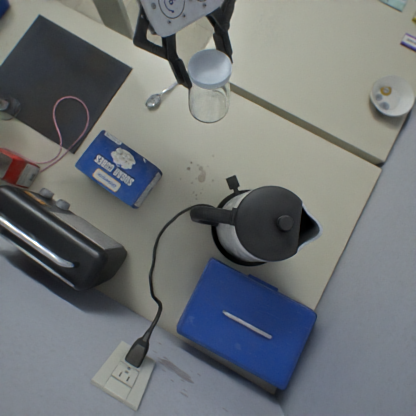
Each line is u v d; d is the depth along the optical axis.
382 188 0.569
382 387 0.331
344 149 0.642
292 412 0.467
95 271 0.430
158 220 0.590
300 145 0.610
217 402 0.411
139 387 0.338
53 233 0.432
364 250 0.515
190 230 0.586
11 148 0.612
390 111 0.607
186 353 0.512
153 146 0.611
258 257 0.365
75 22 0.653
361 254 0.517
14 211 0.437
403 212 0.464
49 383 0.278
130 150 0.555
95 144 0.557
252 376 0.547
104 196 0.597
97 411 0.277
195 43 1.629
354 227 0.595
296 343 0.477
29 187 0.601
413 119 0.596
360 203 0.592
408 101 0.603
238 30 0.648
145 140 0.613
